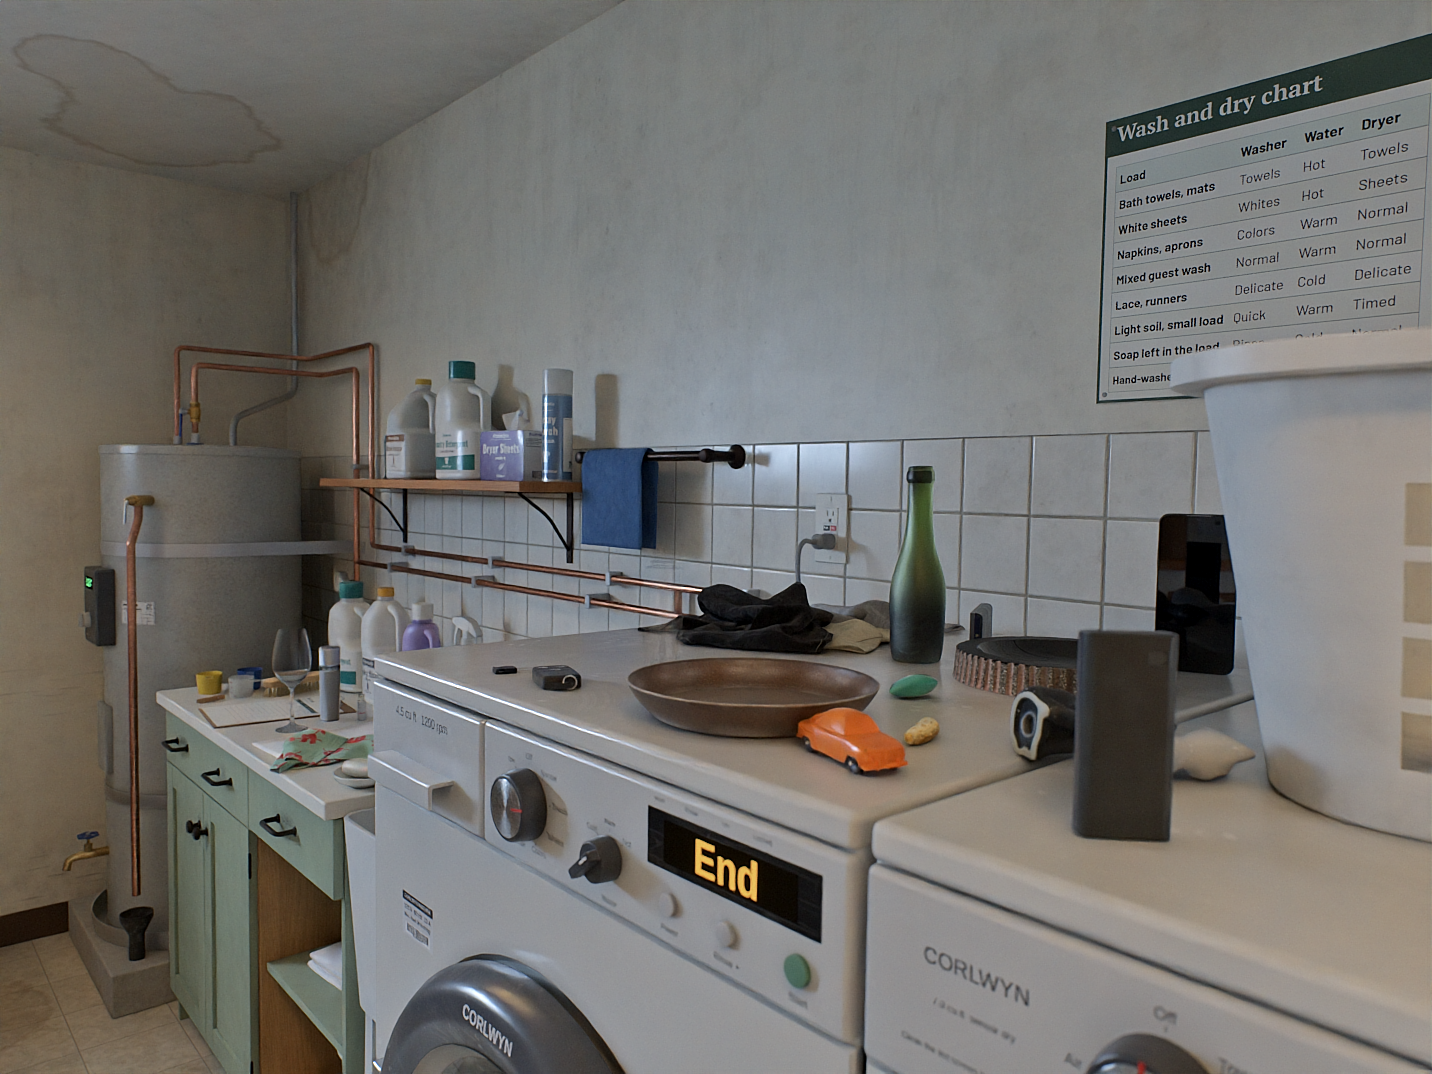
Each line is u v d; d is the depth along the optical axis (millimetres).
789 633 1157
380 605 2560
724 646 1150
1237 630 1185
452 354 2650
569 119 2211
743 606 1221
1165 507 1246
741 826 646
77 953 3094
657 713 770
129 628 2759
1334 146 1094
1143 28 1251
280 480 3033
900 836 553
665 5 1953
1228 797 620
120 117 2763
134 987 2750
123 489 2850
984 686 939
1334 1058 392
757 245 1777
